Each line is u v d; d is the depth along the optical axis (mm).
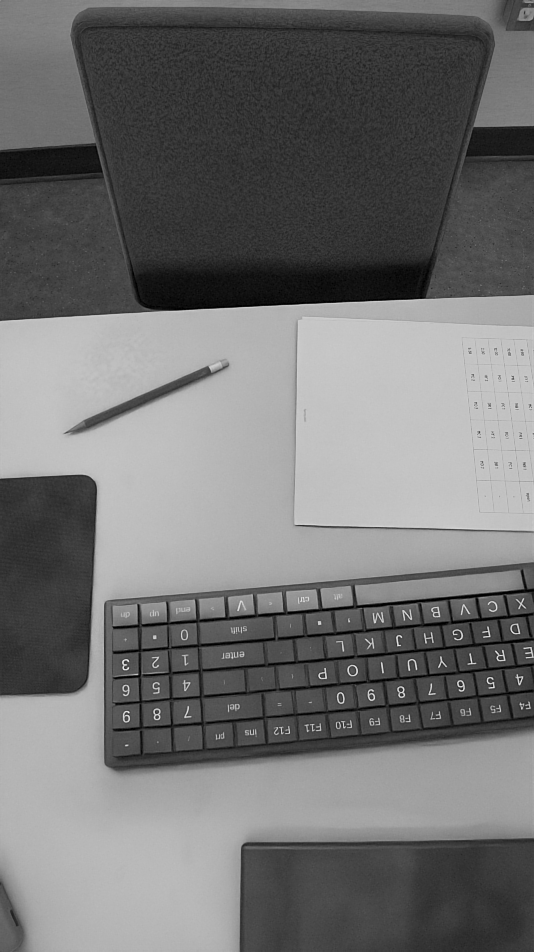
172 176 781
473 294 1591
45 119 1596
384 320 670
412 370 646
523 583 551
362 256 878
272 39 640
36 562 573
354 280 918
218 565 574
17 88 1513
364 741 505
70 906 472
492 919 456
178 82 679
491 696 516
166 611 540
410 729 502
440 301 681
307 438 618
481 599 541
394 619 536
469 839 487
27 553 576
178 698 519
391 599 542
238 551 579
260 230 851
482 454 610
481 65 656
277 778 507
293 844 479
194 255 894
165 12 634
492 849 474
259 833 491
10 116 1581
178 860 484
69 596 561
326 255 875
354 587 547
